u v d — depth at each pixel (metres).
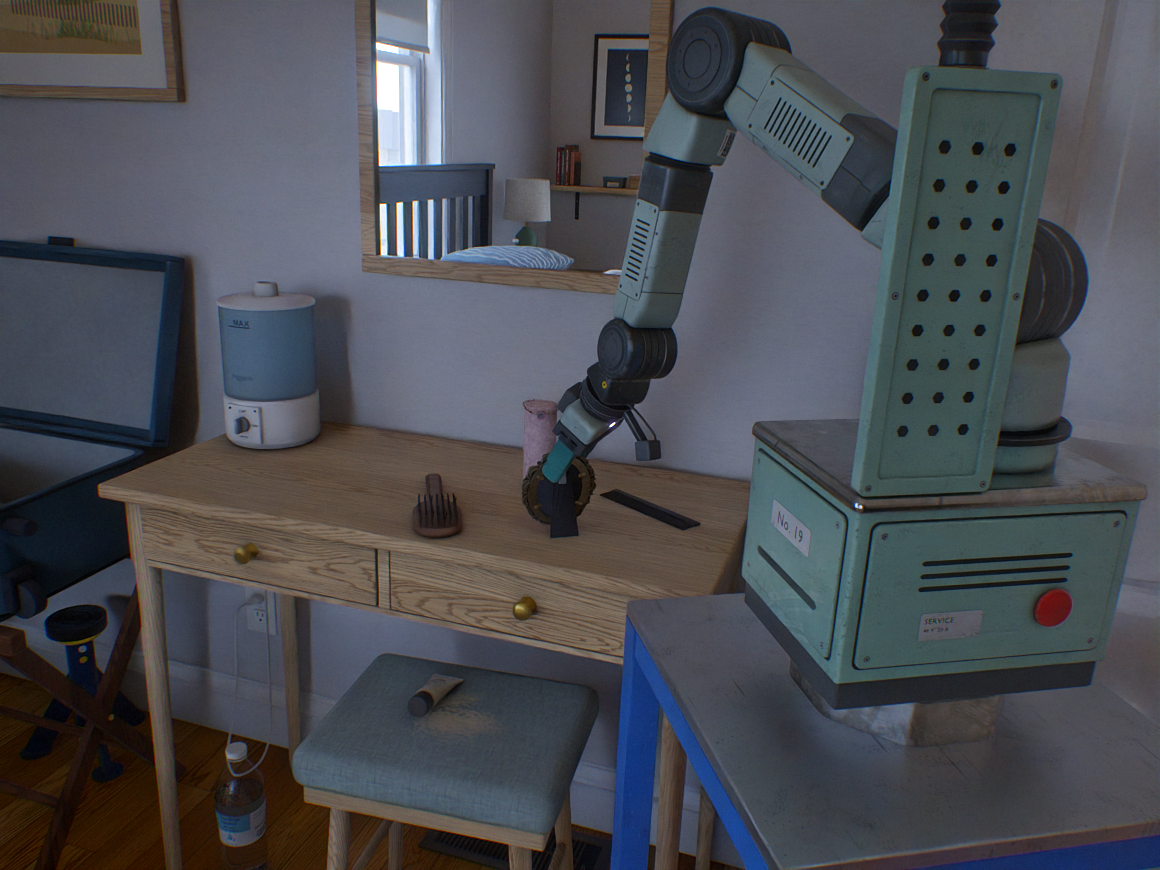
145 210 1.785
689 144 0.988
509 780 1.256
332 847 1.361
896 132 0.864
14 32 1.756
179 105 1.700
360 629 1.893
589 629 1.231
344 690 1.950
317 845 1.756
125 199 1.793
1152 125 0.984
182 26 1.655
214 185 1.722
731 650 0.958
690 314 1.505
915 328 0.675
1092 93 0.994
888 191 0.815
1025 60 1.007
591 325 1.563
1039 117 0.644
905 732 0.810
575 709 1.420
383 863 1.719
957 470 0.719
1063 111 1.007
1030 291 0.727
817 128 0.864
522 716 1.397
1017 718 0.861
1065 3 0.981
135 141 1.750
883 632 0.748
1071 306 0.776
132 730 1.775
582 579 1.182
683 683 0.895
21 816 1.798
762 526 0.881
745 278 1.462
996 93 0.635
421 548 1.247
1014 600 0.766
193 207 1.749
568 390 1.199
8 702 2.148
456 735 1.346
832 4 1.322
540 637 1.258
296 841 1.763
